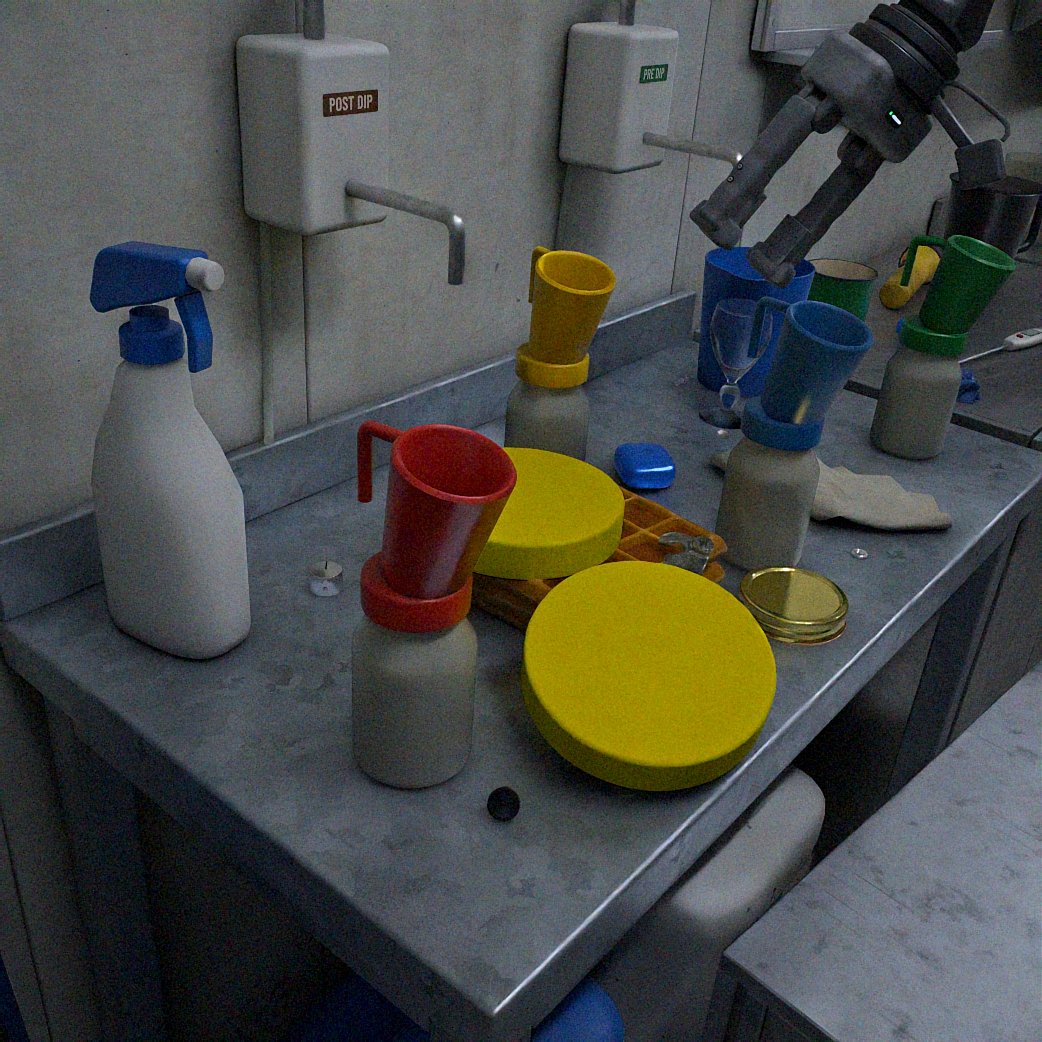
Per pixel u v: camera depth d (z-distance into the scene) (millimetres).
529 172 1006
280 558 826
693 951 1177
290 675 703
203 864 1005
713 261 1177
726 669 643
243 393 840
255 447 852
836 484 966
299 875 575
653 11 1062
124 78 676
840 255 1624
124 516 672
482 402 1049
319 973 1227
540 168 1016
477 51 900
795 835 1245
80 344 718
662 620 665
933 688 1208
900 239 1789
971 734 957
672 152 1177
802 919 765
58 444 733
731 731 613
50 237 676
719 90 1205
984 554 969
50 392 714
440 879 565
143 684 686
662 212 1205
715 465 1019
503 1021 505
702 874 1178
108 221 702
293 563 821
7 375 687
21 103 634
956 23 624
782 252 720
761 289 1096
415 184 900
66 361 715
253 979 1132
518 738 665
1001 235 1602
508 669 725
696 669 641
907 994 717
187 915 1013
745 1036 746
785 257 718
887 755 1379
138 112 691
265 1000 1163
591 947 560
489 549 726
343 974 1268
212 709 669
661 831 605
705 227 675
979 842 843
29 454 719
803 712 708
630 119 970
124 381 639
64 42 640
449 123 905
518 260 1040
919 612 856
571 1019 1012
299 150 712
